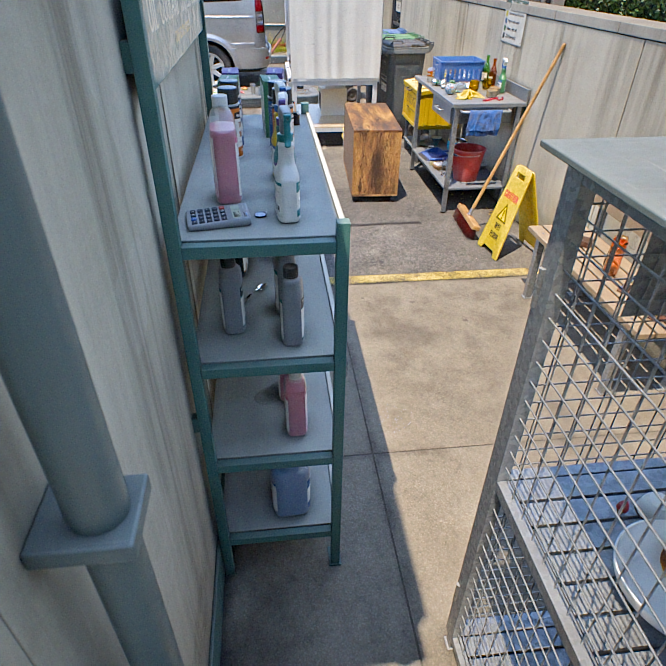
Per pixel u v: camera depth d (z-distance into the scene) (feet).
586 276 8.997
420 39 20.139
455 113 13.378
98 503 1.576
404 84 19.761
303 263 5.946
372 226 14.120
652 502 3.667
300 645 5.487
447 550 6.383
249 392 5.940
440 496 7.025
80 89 2.354
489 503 4.140
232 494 6.239
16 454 1.613
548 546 3.338
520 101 13.477
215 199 4.503
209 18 26.138
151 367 3.360
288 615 5.737
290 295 4.370
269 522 5.933
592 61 10.708
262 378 6.139
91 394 1.434
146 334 3.280
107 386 2.491
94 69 2.564
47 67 2.008
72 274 2.139
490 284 11.629
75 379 1.356
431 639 5.546
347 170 16.637
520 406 3.548
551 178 12.520
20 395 1.311
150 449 3.219
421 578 6.092
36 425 1.364
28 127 1.820
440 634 5.588
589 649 3.010
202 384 4.487
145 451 3.102
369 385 8.843
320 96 20.713
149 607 1.964
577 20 11.107
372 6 17.405
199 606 4.581
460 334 10.067
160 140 3.338
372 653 5.430
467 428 8.048
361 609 5.796
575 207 2.751
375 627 5.641
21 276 1.149
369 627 5.641
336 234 3.868
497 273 12.054
